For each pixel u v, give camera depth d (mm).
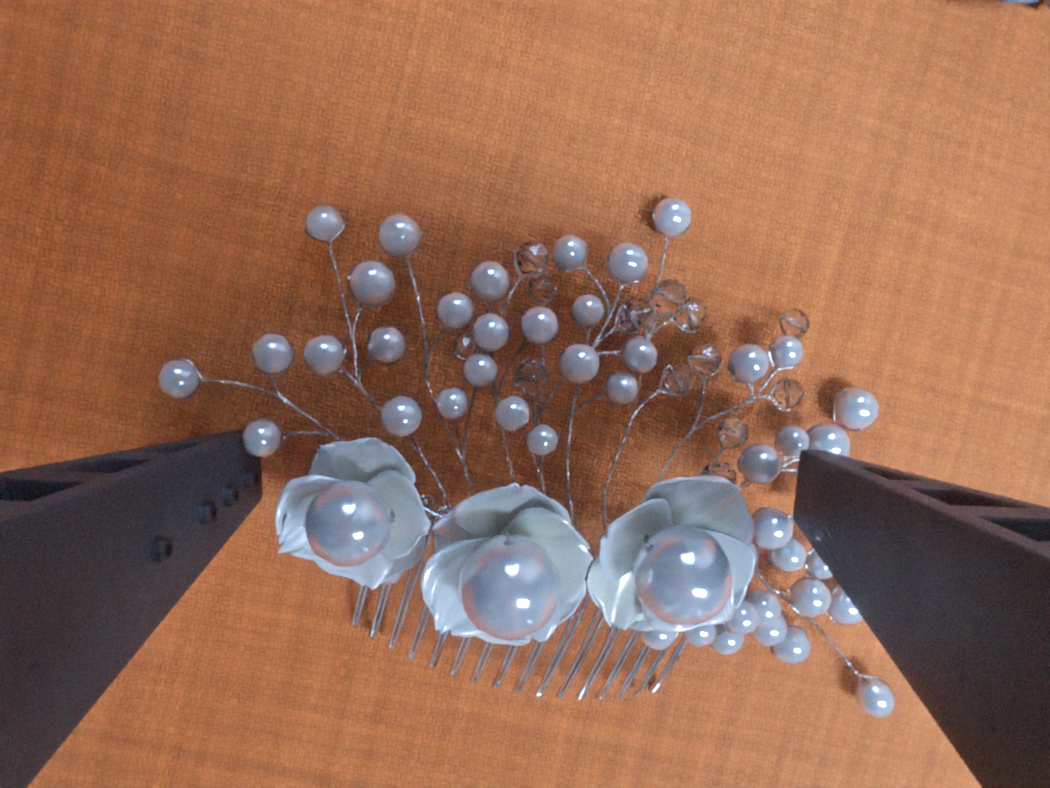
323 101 125
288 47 124
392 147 127
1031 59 137
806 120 134
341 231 123
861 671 144
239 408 128
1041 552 62
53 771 130
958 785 148
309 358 111
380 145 127
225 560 130
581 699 133
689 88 131
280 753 133
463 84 128
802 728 143
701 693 141
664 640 114
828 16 133
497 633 93
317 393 129
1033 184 139
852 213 136
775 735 143
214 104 124
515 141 129
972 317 140
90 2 121
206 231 125
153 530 87
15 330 123
